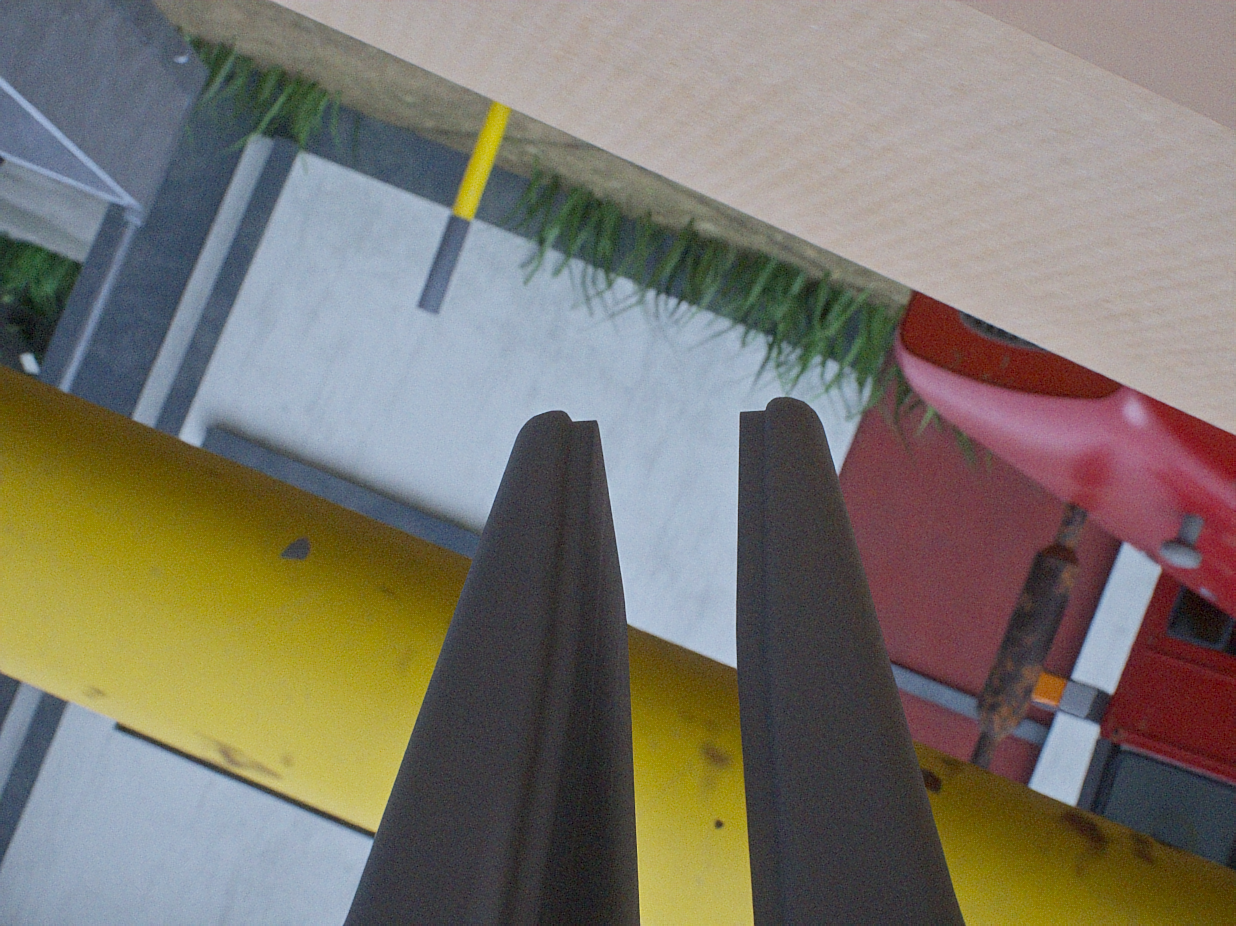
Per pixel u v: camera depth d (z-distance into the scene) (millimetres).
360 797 489
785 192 236
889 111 191
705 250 10543
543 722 109
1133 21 143
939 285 249
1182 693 5569
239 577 487
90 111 6672
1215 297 205
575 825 110
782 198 240
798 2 173
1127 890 475
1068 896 472
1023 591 4969
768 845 103
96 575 488
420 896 103
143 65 6907
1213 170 170
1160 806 5541
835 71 186
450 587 491
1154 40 146
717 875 476
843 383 10465
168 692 491
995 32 160
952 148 194
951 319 4621
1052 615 4935
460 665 111
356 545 494
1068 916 471
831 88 192
